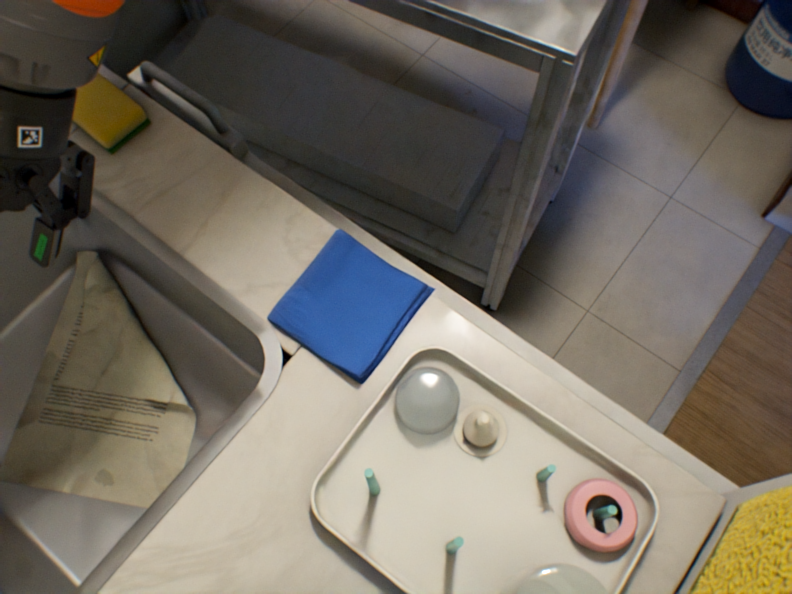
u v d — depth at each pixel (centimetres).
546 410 58.9
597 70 122.2
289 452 58.2
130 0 161.1
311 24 193.3
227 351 78.4
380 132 145.7
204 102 79.6
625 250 159.7
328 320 62.4
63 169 50.3
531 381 60.0
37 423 75.7
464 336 62.0
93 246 83.0
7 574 60.8
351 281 64.1
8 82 40.3
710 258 158.0
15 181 46.1
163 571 54.7
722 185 166.0
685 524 54.6
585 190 167.0
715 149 170.5
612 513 50.4
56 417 75.9
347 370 59.6
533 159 99.2
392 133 145.5
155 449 74.0
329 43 190.1
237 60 155.7
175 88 80.9
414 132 145.3
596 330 151.7
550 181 152.1
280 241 66.9
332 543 55.0
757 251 158.3
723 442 140.5
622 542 51.9
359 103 149.2
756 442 140.2
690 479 56.0
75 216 53.4
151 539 55.7
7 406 76.7
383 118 147.2
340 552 54.7
